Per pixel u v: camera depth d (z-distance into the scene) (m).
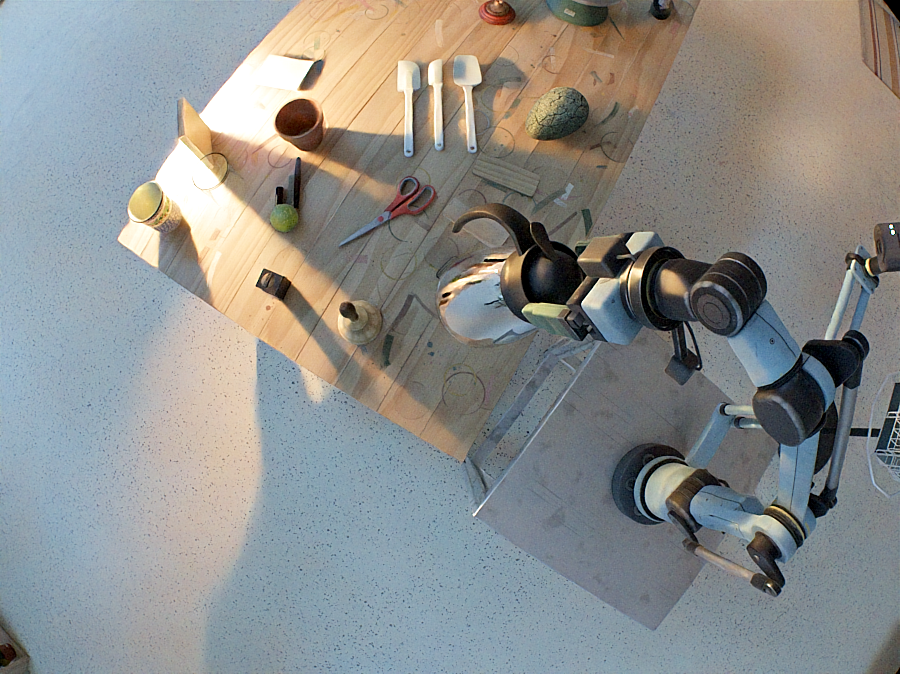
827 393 0.278
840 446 0.332
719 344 1.660
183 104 0.816
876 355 1.644
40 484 1.622
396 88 0.967
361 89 0.968
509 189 0.939
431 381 0.900
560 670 1.534
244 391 1.661
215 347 1.679
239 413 1.653
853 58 1.840
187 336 1.684
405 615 1.569
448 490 1.619
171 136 1.781
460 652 1.550
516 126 0.954
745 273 0.293
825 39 1.850
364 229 0.923
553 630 1.555
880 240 0.434
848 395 0.292
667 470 0.756
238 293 0.922
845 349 0.264
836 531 1.561
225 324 1.687
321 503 1.617
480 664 1.543
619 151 0.947
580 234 0.927
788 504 0.419
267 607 1.573
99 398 1.662
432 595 1.577
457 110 0.959
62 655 1.523
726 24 1.836
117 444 1.642
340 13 0.996
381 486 1.622
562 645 1.547
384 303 0.916
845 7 1.902
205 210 0.943
